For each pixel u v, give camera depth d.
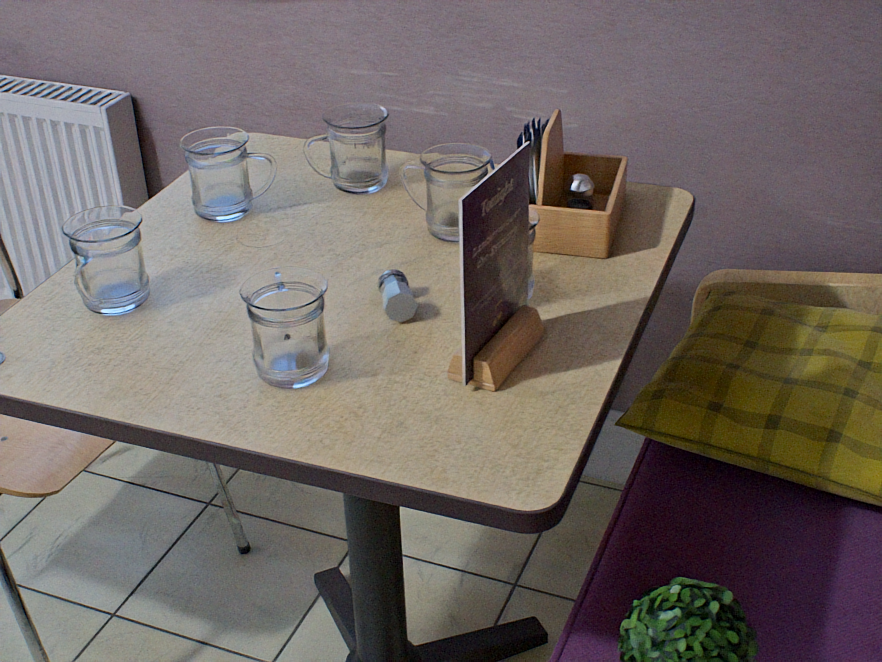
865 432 1.459
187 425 1.188
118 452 2.362
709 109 1.831
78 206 2.310
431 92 1.998
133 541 2.141
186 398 1.228
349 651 1.910
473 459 1.132
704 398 1.534
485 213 1.161
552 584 2.025
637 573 1.405
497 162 2.018
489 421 1.182
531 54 1.896
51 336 1.336
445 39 1.939
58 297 1.408
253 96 2.138
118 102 2.193
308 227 1.544
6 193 2.378
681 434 1.532
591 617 1.349
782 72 1.760
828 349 1.584
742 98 1.803
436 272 1.436
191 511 2.207
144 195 2.321
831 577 1.396
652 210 1.561
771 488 1.539
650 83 1.846
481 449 1.144
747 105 1.806
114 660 1.905
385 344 1.305
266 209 1.591
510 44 1.901
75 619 1.983
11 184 2.350
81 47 2.229
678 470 1.559
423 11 1.929
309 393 1.230
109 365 1.283
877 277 1.796
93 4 2.169
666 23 1.789
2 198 2.380
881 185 1.790
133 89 2.233
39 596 2.030
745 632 1.055
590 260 1.452
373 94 2.043
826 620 1.336
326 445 1.155
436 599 2.002
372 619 1.698
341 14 1.988
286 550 2.112
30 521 2.194
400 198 1.609
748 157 1.846
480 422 1.181
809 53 1.732
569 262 1.449
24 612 1.657
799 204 1.854
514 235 1.239
